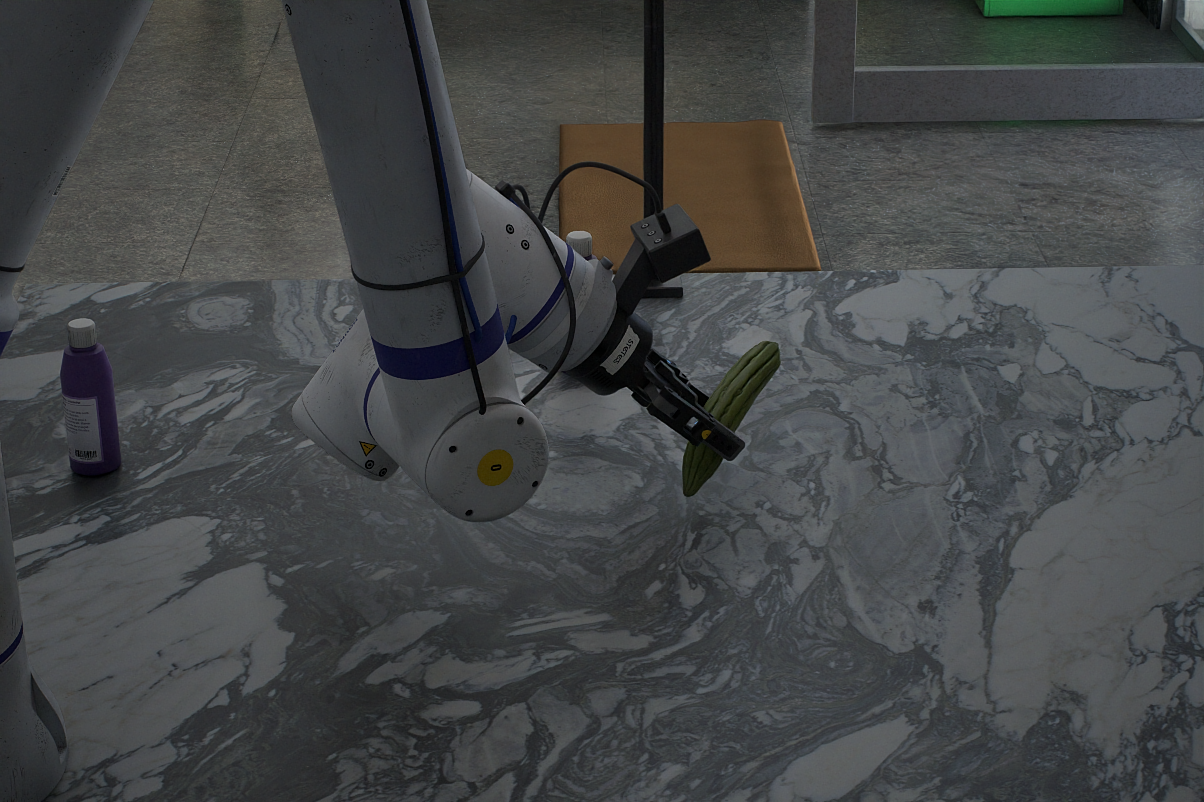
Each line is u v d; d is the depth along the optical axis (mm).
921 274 2562
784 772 1692
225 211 4883
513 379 1811
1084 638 1859
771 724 1750
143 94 5619
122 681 1811
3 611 1621
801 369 2335
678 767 1699
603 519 2048
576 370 1987
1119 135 5289
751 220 4794
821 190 4973
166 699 1787
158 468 2145
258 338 2415
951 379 2310
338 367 1922
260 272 4571
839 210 4862
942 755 1711
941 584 1940
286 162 5162
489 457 1788
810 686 1798
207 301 2507
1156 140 5255
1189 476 2115
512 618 1894
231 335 2423
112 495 2097
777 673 1815
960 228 4762
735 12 6236
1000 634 1866
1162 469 2128
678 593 1929
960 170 5082
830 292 2517
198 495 2095
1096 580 1944
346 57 1634
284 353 2380
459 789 1676
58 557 1993
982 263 4587
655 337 2410
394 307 1734
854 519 2045
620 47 5948
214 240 4731
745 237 4708
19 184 1687
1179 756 1707
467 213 1727
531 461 1808
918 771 1692
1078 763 1700
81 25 1663
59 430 2219
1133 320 2441
